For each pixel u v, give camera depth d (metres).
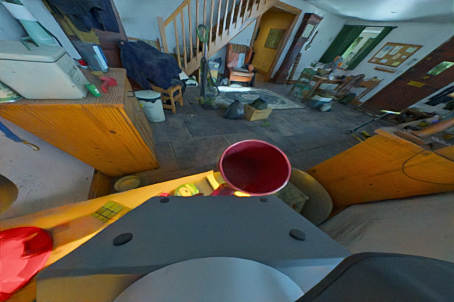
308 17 3.270
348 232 0.622
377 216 0.670
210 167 1.300
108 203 0.361
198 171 1.239
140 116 1.003
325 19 3.615
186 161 1.309
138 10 2.367
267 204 0.084
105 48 1.428
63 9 0.936
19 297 0.255
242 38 3.326
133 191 0.447
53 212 0.367
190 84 2.997
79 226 0.353
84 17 1.038
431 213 0.516
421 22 2.876
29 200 0.486
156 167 1.155
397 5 2.381
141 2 2.302
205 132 1.743
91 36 1.277
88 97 0.549
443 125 0.596
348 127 2.710
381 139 0.743
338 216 0.893
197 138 1.623
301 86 3.238
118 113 0.601
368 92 3.874
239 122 2.113
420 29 2.909
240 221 0.063
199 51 2.872
